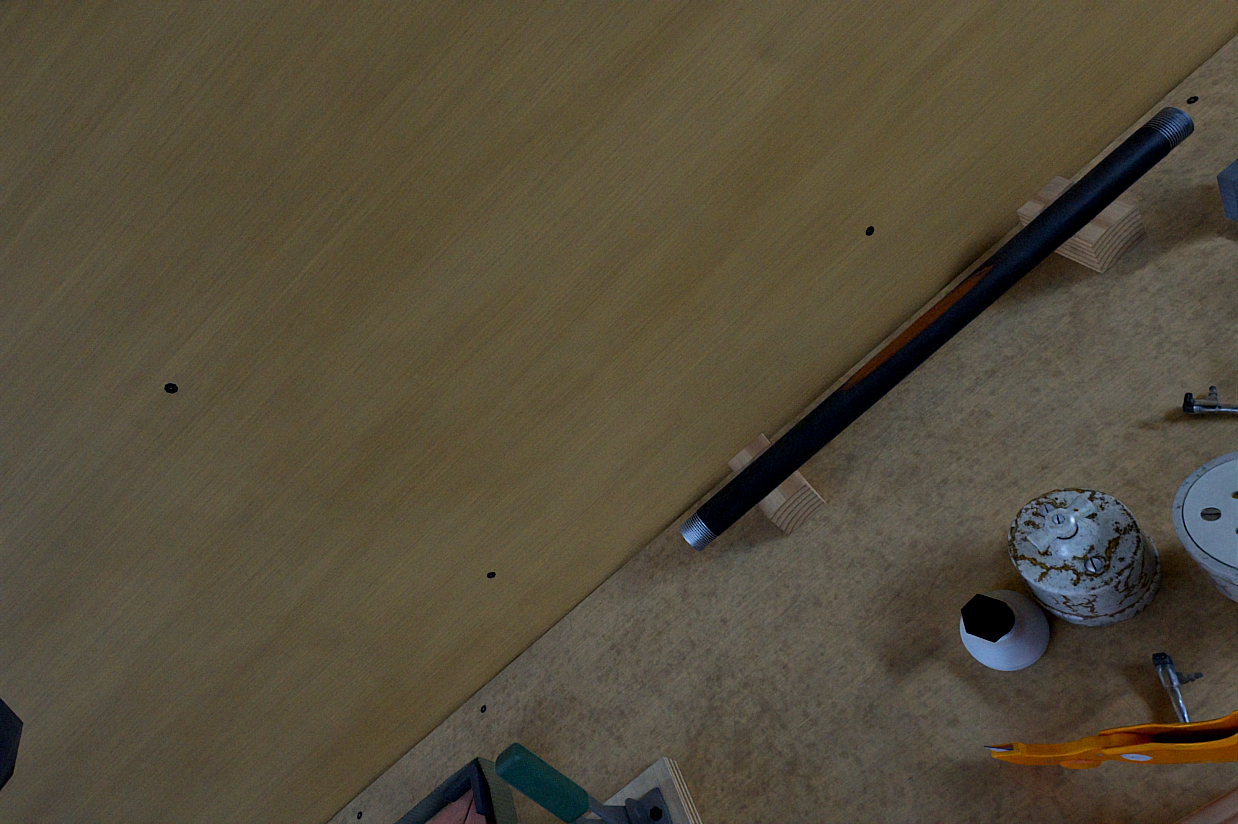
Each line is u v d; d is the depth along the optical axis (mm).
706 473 655
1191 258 501
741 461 611
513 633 689
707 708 549
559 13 425
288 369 488
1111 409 481
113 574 530
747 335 588
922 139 541
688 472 648
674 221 516
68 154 390
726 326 577
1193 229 511
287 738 673
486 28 418
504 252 491
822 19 472
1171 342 480
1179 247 510
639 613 638
